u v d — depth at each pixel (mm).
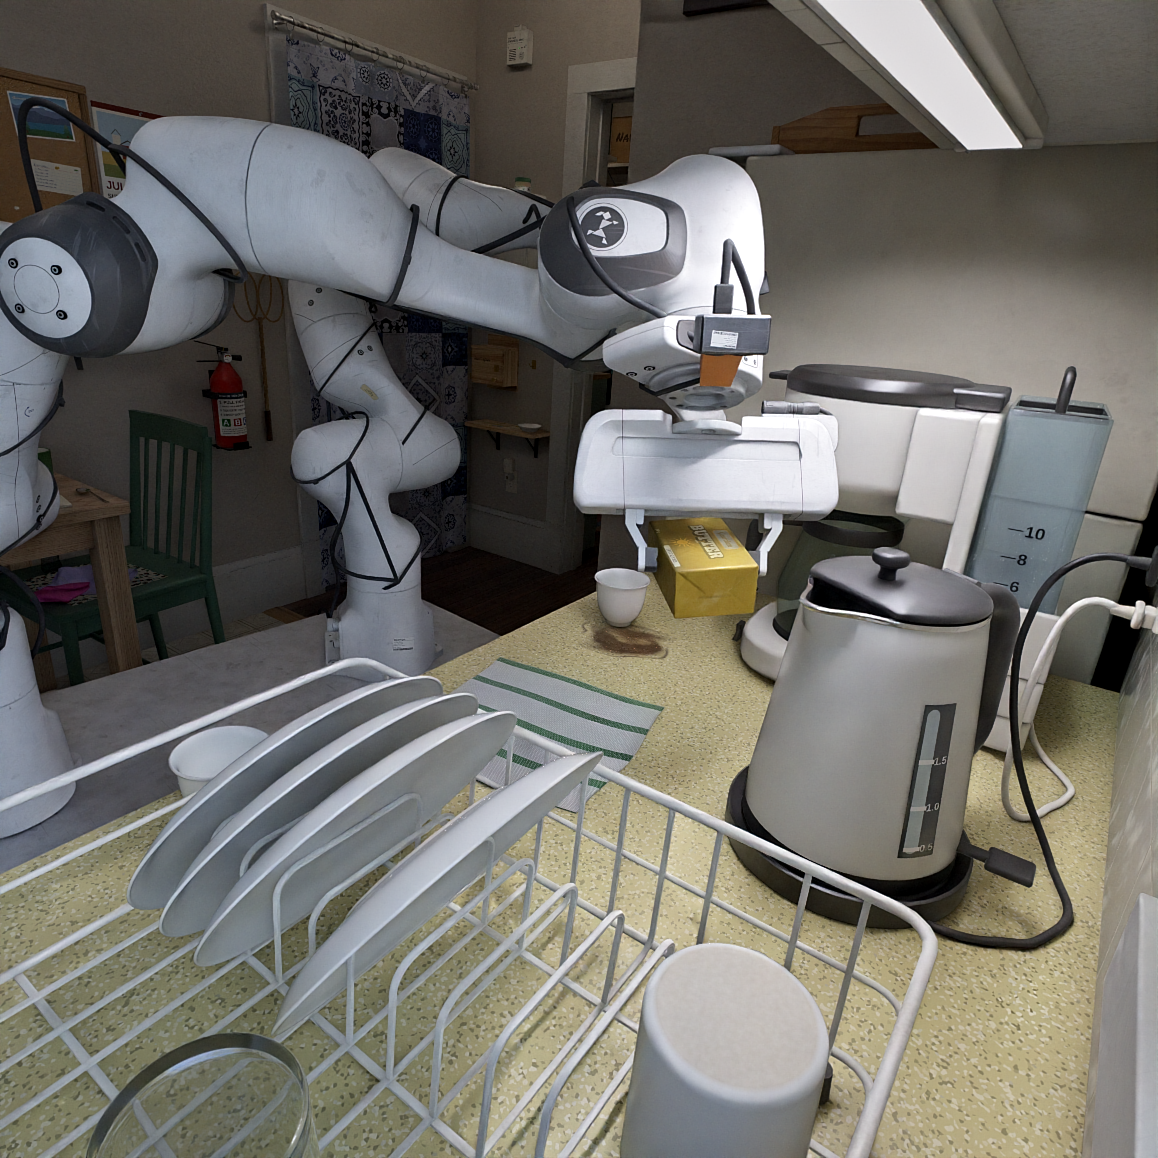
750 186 587
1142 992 172
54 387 688
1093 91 589
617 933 402
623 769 672
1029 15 450
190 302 636
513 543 3857
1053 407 741
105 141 576
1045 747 751
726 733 739
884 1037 440
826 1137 385
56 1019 397
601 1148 374
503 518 3854
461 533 3900
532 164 3262
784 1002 319
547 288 596
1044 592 595
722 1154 289
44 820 831
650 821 608
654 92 1672
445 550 3946
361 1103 363
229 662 1189
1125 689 825
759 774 567
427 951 477
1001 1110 404
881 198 916
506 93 3248
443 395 3544
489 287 677
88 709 1040
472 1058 413
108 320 559
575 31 2998
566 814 610
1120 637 1197
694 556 563
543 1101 393
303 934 483
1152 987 173
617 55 2924
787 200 979
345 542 1116
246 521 2961
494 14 3186
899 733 488
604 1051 421
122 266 551
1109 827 631
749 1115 281
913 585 504
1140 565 558
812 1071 292
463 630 1351
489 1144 350
